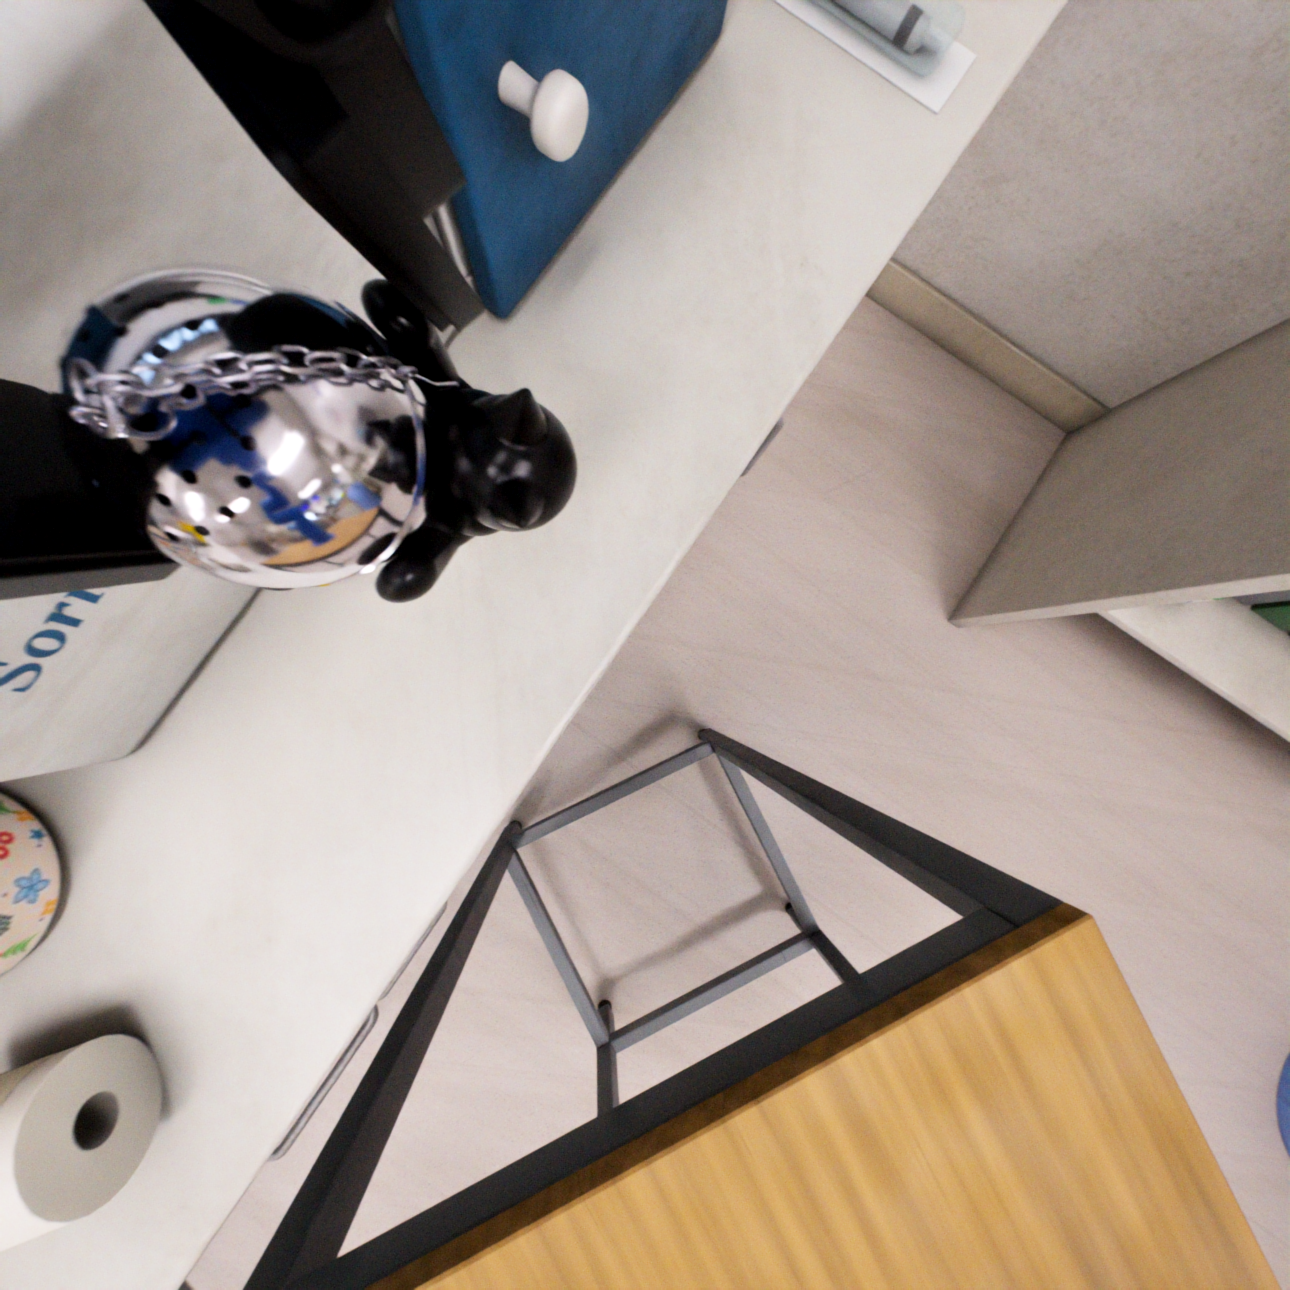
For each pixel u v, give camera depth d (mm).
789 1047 264
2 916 179
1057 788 1184
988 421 1209
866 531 1176
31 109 86
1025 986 254
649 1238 236
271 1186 1029
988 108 247
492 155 158
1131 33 680
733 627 1145
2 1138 157
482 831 215
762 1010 1114
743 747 839
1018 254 969
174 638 184
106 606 153
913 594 1178
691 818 1120
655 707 1125
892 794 1155
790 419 1174
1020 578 1039
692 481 228
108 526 73
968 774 1170
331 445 65
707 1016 1105
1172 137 738
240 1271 1019
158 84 97
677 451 228
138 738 199
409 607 217
